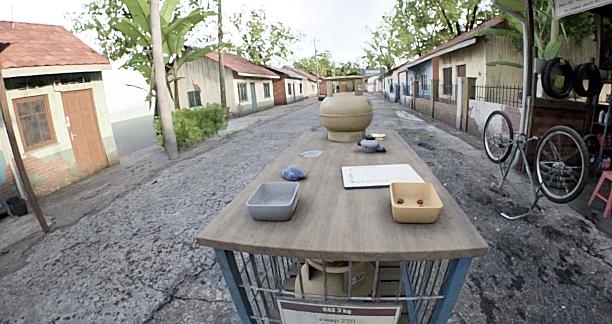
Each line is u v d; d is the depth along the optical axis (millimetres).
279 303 454
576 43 4326
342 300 531
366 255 348
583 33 3002
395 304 403
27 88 2579
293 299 443
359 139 1076
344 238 385
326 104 1039
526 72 2326
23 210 2256
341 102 996
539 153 1554
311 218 457
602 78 1886
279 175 705
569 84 2019
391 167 673
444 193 501
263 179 682
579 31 3055
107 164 4770
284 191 545
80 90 3859
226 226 443
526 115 2512
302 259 972
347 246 364
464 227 366
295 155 905
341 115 999
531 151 2613
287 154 928
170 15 5579
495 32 3948
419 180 565
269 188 549
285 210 438
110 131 4794
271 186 547
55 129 3296
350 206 491
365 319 428
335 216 457
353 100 995
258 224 446
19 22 2849
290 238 397
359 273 541
